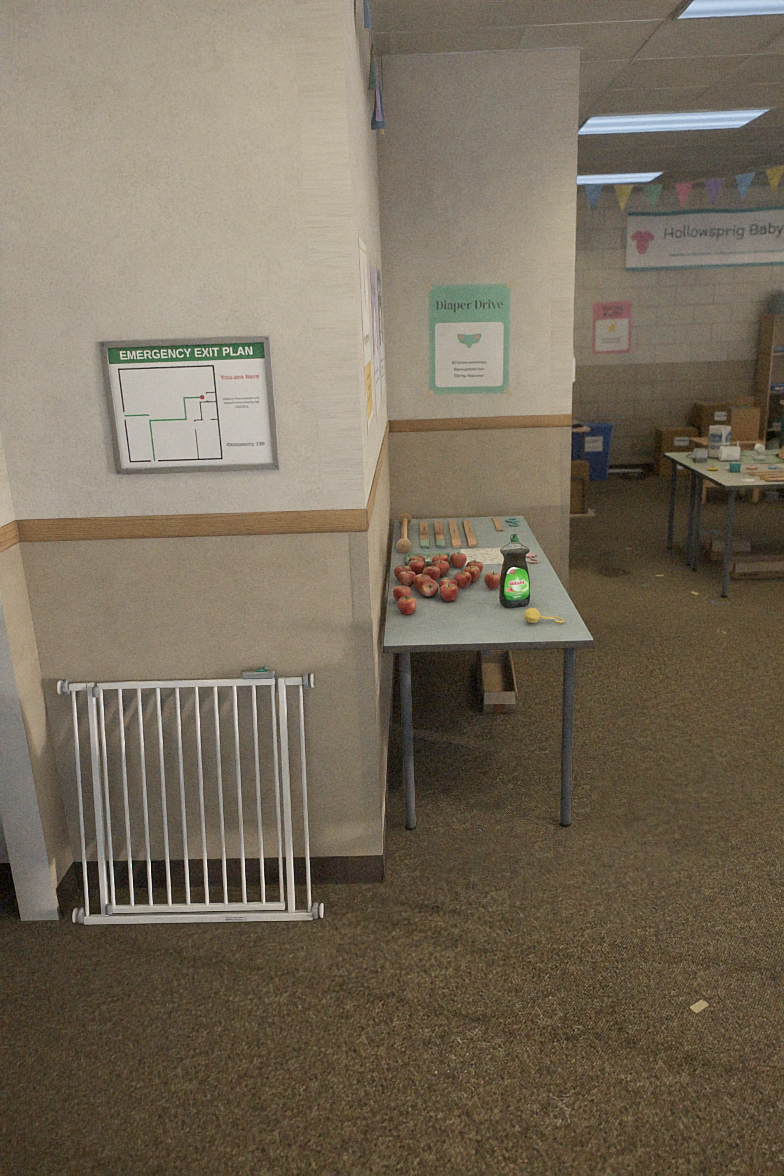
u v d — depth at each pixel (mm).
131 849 2816
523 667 4530
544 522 4841
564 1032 2212
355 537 2494
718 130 6189
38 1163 1915
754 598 5472
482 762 3575
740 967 2408
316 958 2503
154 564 2531
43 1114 2035
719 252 9255
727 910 2638
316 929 2623
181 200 2241
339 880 2833
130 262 2287
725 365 9610
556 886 2779
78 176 2228
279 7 2109
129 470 2441
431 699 4188
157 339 2335
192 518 2480
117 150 2209
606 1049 2156
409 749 3017
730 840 2986
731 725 3812
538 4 3551
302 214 2245
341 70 2146
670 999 2305
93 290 2309
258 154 2206
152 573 2539
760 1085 2040
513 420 4671
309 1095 2058
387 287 4490
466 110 4242
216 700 2612
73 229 2266
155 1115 2021
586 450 9470
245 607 2565
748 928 2558
